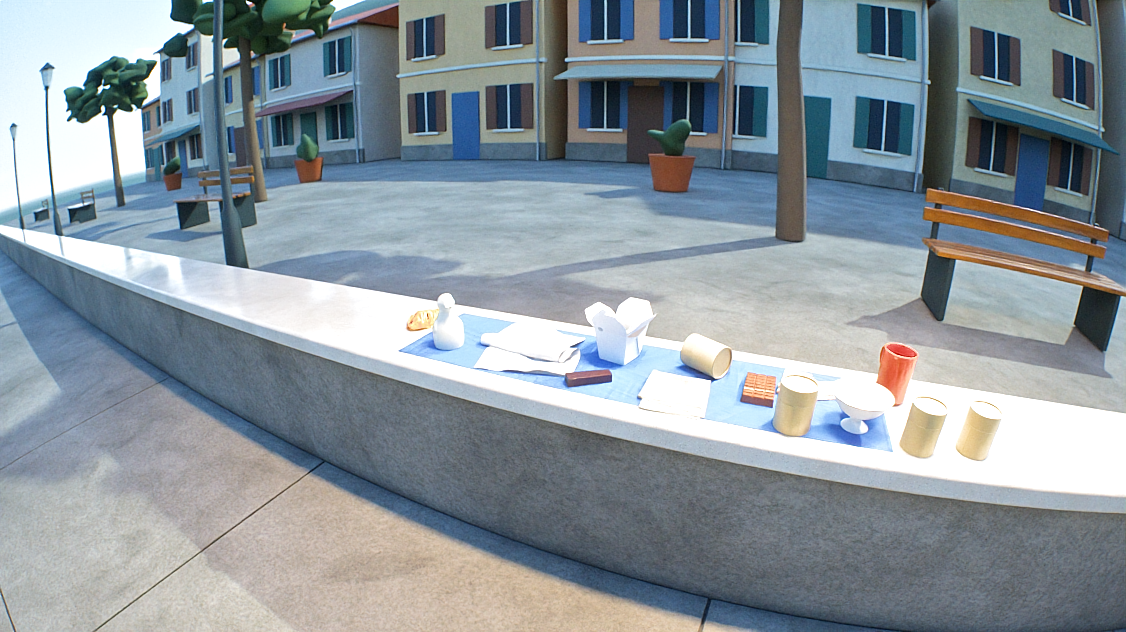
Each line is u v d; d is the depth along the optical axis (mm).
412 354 1302
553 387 1146
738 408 1049
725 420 1007
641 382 1166
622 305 1323
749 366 1232
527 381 1172
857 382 985
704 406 1053
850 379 990
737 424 991
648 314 1281
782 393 940
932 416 803
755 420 1002
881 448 877
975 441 794
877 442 897
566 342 1301
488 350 1296
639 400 1090
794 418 927
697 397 1080
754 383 1114
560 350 1250
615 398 1099
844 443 905
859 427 936
